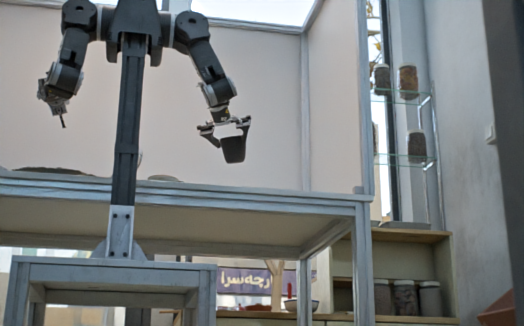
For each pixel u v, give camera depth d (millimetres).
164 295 1876
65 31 1834
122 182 1755
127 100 1828
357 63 2303
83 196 1977
